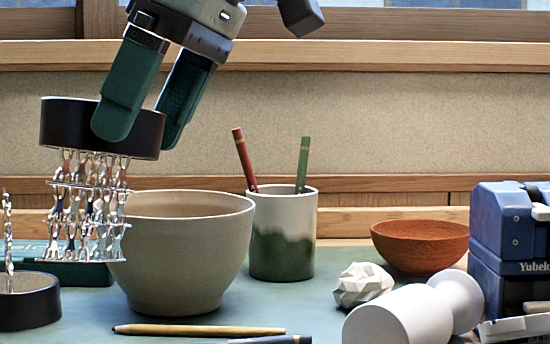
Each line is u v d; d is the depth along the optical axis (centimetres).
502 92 128.0
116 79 65.8
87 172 125.4
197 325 88.0
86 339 83.3
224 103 125.5
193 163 126.3
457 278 84.1
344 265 112.0
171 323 88.5
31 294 85.4
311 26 66.3
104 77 123.9
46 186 124.6
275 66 124.4
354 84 126.4
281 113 126.2
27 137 124.2
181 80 75.1
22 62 121.9
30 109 123.8
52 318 87.5
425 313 74.6
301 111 126.4
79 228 70.8
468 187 128.8
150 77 65.6
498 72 126.8
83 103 67.3
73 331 85.5
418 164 128.5
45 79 123.4
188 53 75.4
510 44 126.2
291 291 100.3
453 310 81.8
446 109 127.8
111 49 122.5
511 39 130.6
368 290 91.7
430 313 75.1
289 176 126.8
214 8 67.6
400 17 129.1
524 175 129.1
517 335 69.7
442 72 127.1
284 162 127.2
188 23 65.5
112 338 83.7
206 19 67.3
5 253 90.6
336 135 127.2
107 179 73.1
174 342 82.9
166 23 67.1
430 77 127.0
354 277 92.3
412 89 127.1
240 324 88.4
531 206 78.9
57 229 68.9
